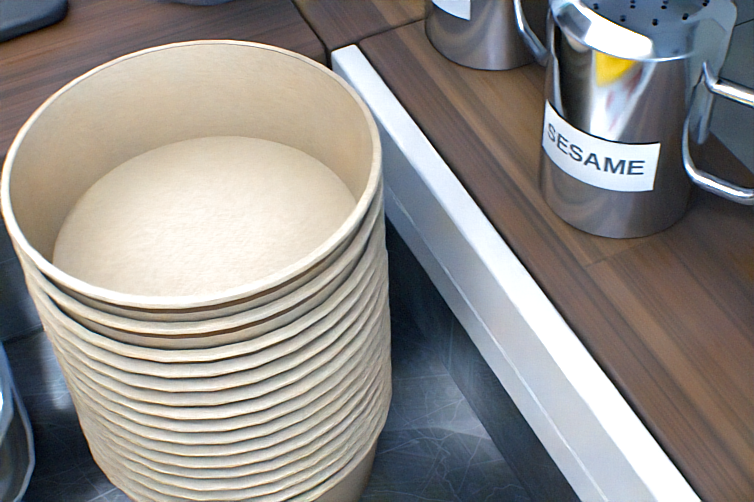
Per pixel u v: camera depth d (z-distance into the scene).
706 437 0.452
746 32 2.286
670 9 0.450
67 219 0.539
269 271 0.514
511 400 0.593
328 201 0.540
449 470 0.633
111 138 0.550
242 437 0.504
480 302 0.536
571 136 0.490
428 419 0.654
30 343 0.698
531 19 0.576
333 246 0.458
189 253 0.522
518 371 0.522
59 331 0.486
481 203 0.538
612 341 0.483
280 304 0.458
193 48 0.541
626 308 0.494
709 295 0.497
